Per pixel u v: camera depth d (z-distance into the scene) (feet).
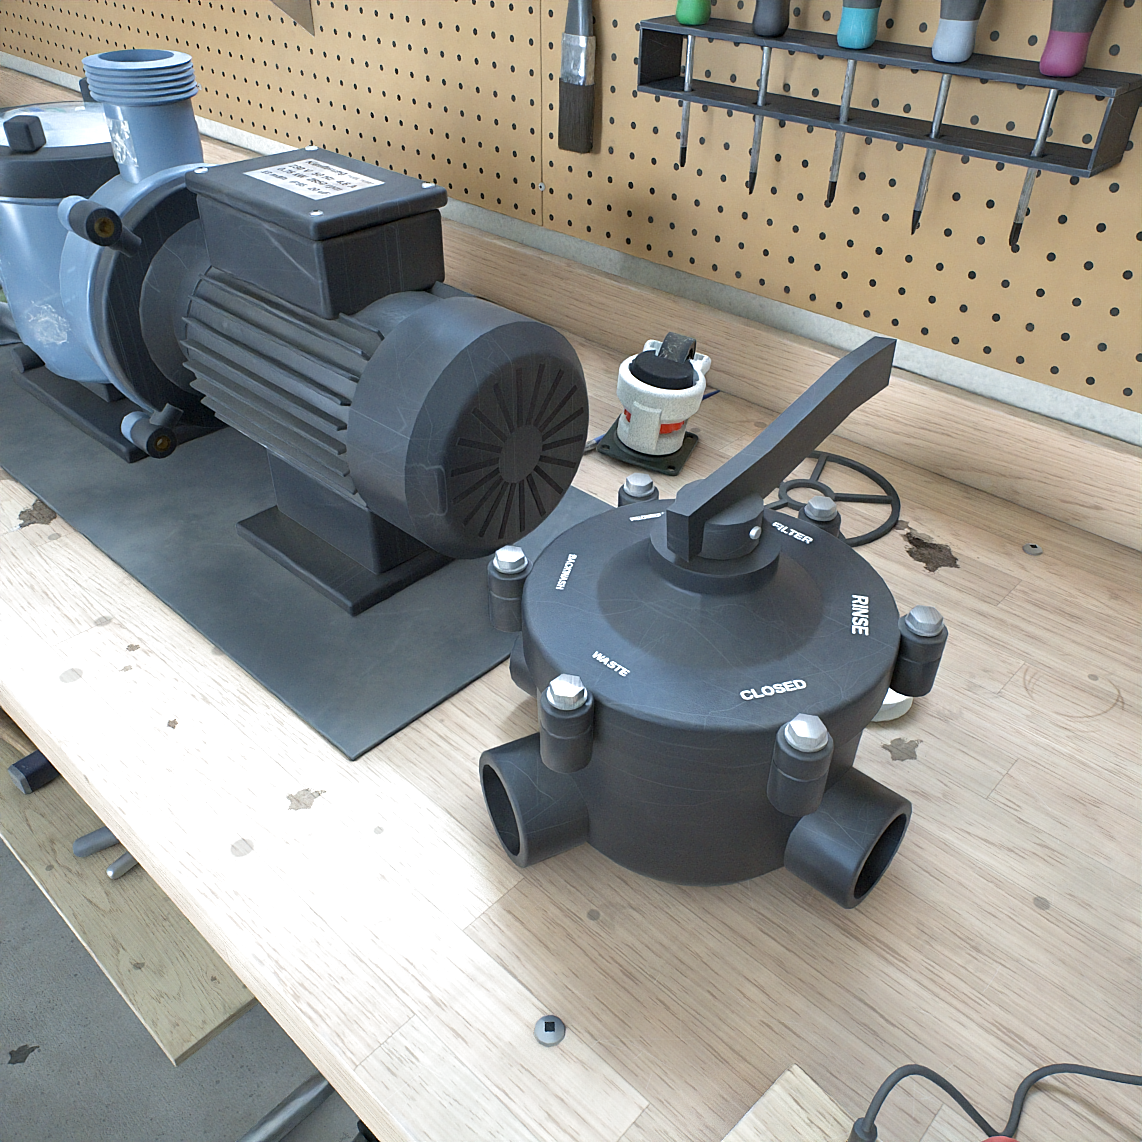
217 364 2.113
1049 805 1.802
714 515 1.445
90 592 2.263
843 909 1.621
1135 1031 1.466
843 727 1.417
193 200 2.297
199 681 2.032
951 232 2.431
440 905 1.616
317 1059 1.514
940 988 1.513
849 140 2.507
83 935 4.268
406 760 1.866
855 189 2.550
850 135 2.500
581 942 1.566
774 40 2.351
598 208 3.156
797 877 1.669
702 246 2.946
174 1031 3.934
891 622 1.534
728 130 2.726
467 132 3.411
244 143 4.529
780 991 1.505
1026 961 1.552
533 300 3.531
